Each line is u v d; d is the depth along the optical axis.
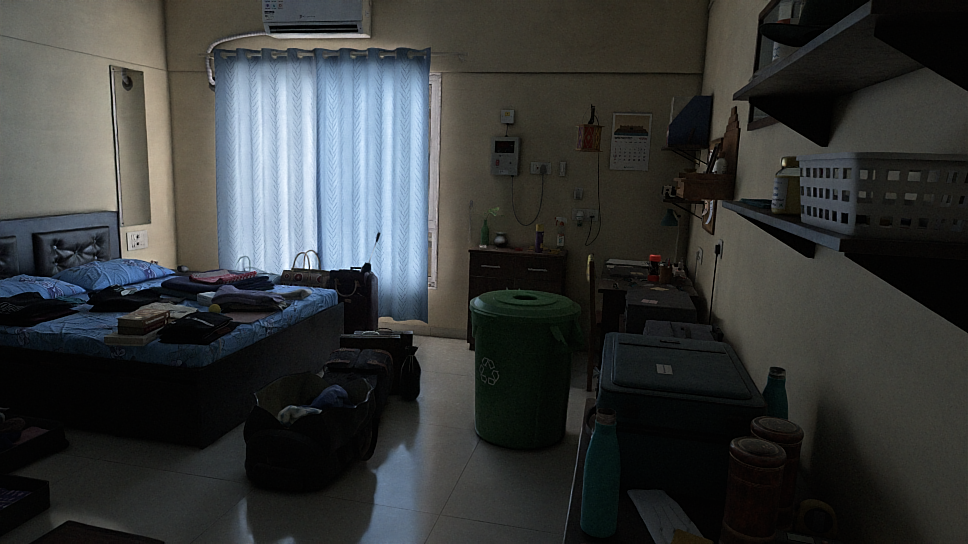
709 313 3.320
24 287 3.636
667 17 4.380
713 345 1.730
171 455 2.973
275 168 5.111
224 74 5.091
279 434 2.698
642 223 4.659
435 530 2.445
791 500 1.241
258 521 2.462
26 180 4.135
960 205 0.895
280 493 2.672
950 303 0.833
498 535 2.427
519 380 3.076
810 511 1.241
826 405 1.454
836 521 1.230
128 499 2.584
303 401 3.228
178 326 3.048
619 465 1.203
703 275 3.652
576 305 3.284
